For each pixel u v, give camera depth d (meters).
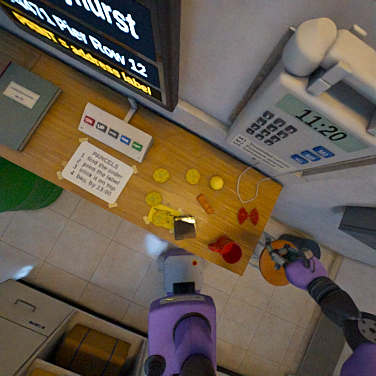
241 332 1.532
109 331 1.267
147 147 0.583
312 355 1.540
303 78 0.187
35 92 0.556
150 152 0.621
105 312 1.380
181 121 0.555
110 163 0.598
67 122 0.585
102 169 0.593
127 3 0.170
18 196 1.016
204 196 0.640
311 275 0.329
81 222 1.394
